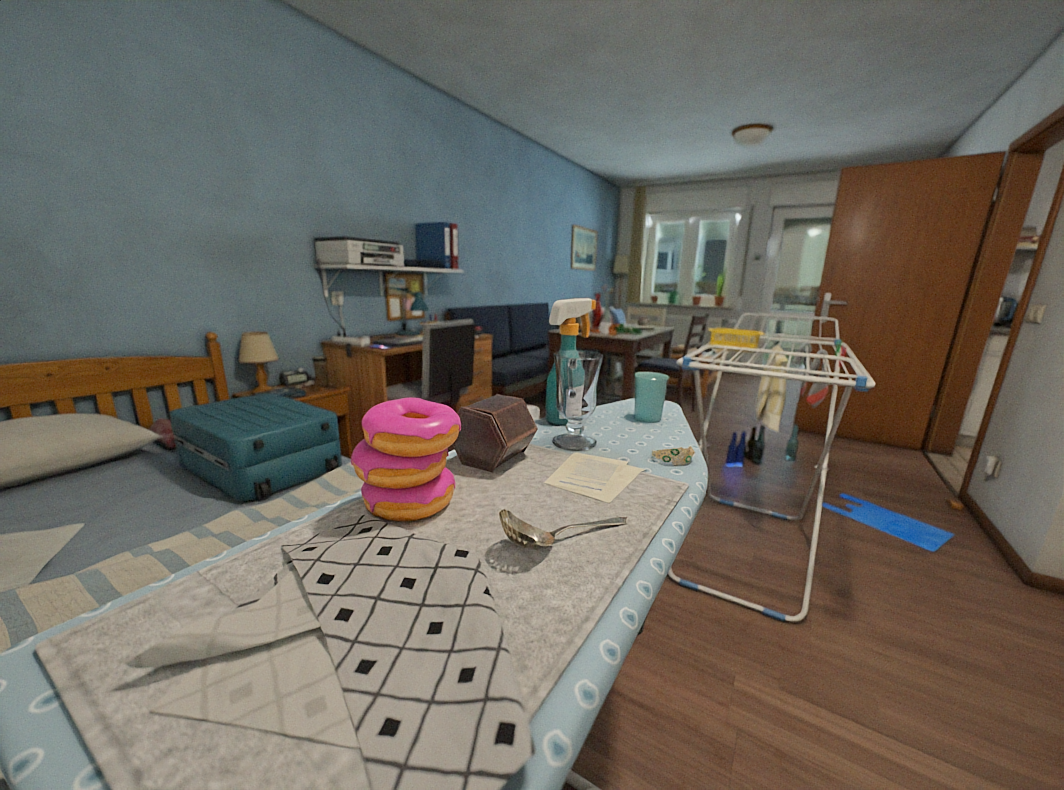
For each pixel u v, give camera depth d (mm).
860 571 1810
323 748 236
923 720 1188
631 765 1053
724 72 2808
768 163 4809
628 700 1220
